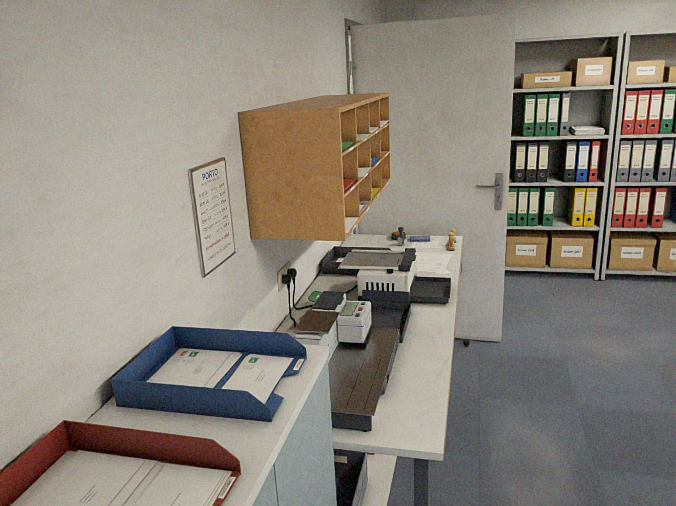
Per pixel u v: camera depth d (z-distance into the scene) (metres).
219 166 1.674
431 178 3.409
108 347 1.196
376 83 3.322
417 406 1.651
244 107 1.864
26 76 0.956
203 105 1.583
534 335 3.696
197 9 1.533
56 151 1.031
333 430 1.561
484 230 3.419
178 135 1.454
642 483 2.359
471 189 3.363
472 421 2.838
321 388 1.321
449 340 2.038
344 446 1.513
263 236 1.928
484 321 3.605
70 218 1.072
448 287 2.486
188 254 1.523
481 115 3.214
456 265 2.802
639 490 2.322
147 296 1.335
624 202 4.323
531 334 3.711
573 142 4.276
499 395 3.048
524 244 4.629
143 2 1.285
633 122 4.127
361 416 1.534
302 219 1.872
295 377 1.231
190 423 1.086
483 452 2.606
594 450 2.576
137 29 1.265
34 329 0.990
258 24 1.962
